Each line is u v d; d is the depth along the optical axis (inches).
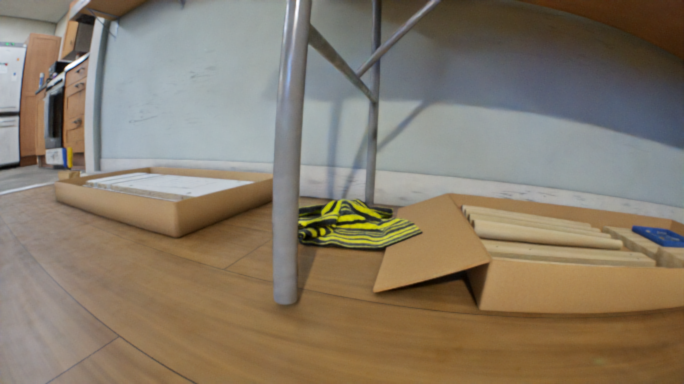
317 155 36.61
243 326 10.33
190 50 39.15
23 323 6.18
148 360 7.35
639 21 16.19
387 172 34.19
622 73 22.48
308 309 12.03
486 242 19.00
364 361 8.86
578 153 27.05
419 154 33.04
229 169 40.48
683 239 15.71
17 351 4.71
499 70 28.23
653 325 7.55
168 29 39.75
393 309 12.27
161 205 18.93
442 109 31.21
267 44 35.44
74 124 58.36
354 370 8.41
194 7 37.49
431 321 11.26
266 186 32.01
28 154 89.39
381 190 34.83
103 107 48.66
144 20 41.13
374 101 28.55
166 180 32.11
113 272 12.68
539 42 25.79
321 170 36.49
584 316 10.09
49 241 14.58
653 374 4.85
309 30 10.07
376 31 27.23
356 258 18.09
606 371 6.24
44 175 52.81
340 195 36.43
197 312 10.78
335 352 9.30
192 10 37.70
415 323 11.15
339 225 24.05
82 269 12.12
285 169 10.38
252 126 38.44
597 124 25.43
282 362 8.57
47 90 61.43
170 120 42.76
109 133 49.09
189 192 25.15
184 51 39.52
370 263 17.38
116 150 49.05
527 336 9.52
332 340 9.98
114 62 45.46
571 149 27.28
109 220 21.59
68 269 11.66
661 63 19.14
